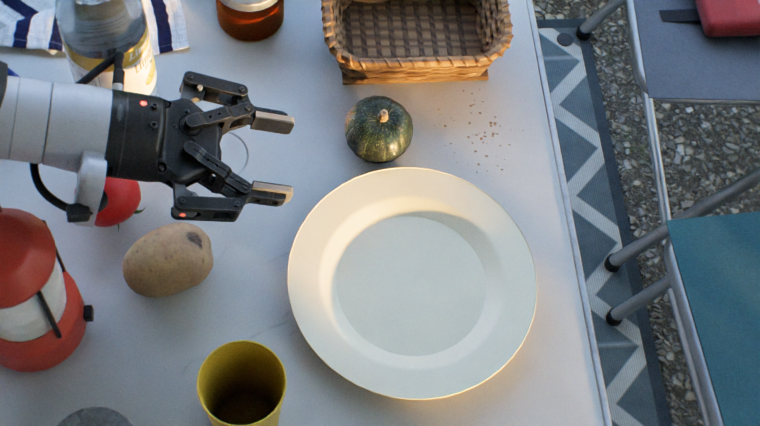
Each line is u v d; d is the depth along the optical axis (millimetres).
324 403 1072
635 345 1890
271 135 1208
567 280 1149
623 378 1861
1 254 931
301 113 1223
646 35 1629
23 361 1035
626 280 1946
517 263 1135
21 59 1232
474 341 1099
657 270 1963
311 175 1188
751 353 1414
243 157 1193
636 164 2062
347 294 1122
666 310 1928
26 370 1057
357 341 1093
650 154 2074
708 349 1403
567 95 2120
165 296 1112
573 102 2114
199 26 1269
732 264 1467
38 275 943
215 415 1044
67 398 1058
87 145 934
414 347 1100
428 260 1145
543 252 1162
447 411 1076
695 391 1718
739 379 1392
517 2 1314
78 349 1081
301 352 1094
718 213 2025
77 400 1057
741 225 1492
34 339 1024
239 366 1015
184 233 1087
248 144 1200
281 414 1064
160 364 1079
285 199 995
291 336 1101
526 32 1294
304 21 1281
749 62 1630
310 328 1086
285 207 1168
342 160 1199
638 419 1829
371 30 1274
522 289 1121
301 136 1209
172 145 975
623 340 1893
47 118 924
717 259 1467
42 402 1054
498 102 1246
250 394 1067
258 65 1249
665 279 1790
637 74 1604
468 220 1159
